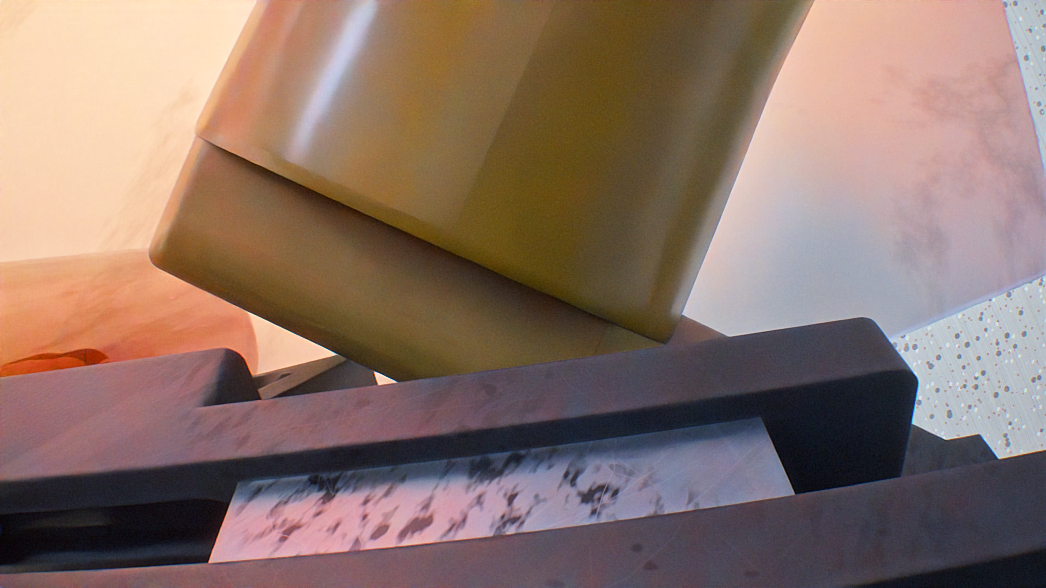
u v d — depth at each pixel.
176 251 0.079
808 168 0.237
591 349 0.077
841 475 0.057
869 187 0.240
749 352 0.056
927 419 1.325
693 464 0.051
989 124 0.244
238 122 0.073
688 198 0.078
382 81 0.067
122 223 0.211
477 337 0.077
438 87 0.066
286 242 0.078
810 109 0.235
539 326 0.077
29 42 0.203
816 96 0.235
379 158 0.066
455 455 0.055
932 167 0.243
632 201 0.072
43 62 0.204
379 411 0.057
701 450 0.052
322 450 0.054
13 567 0.061
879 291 0.244
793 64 0.233
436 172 0.066
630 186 0.072
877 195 0.241
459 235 0.067
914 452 0.076
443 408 0.056
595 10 0.068
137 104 0.209
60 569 0.061
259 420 0.058
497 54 0.066
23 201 0.206
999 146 0.246
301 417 0.058
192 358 0.068
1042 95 1.303
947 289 0.247
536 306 0.077
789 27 0.084
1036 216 0.250
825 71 0.235
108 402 0.063
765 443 0.051
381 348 0.079
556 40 0.067
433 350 0.078
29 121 0.205
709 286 0.236
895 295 0.245
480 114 0.066
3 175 0.205
